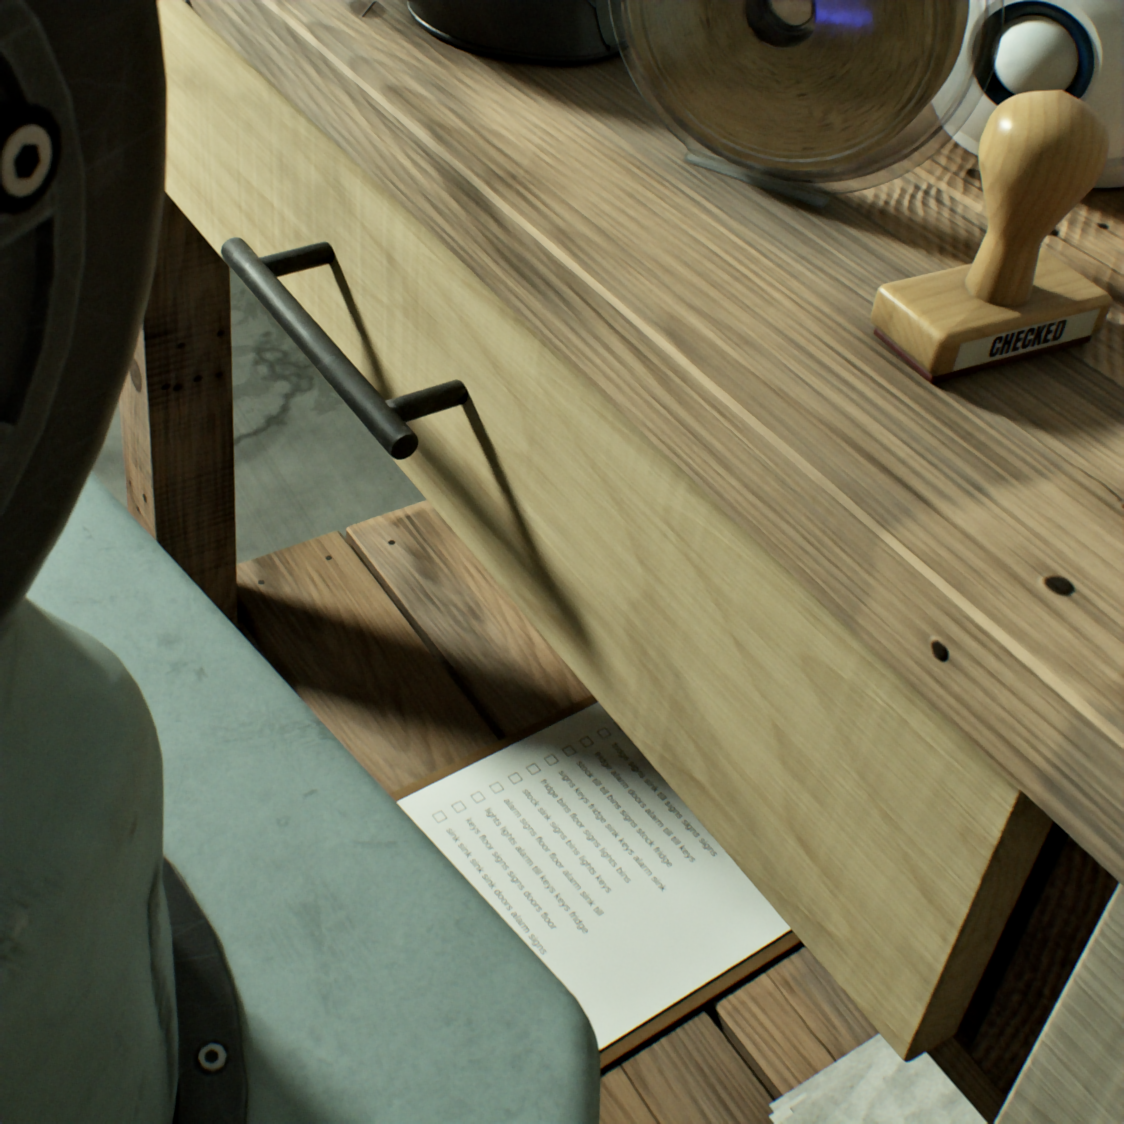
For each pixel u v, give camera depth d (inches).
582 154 20.44
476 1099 9.75
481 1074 9.88
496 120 21.08
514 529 22.93
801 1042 36.25
